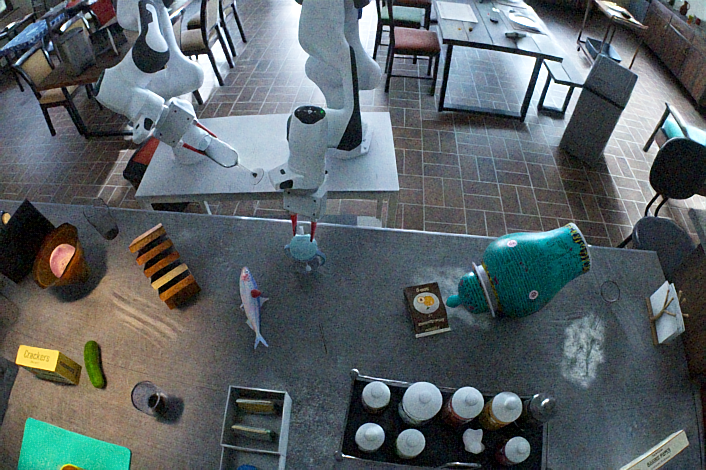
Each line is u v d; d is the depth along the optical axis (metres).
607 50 3.854
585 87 2.367
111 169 2.787
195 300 1.068
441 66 3.601
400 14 3.339
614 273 1.092
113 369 0.928
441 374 0.933
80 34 2.202
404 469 0.792
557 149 2.850
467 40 2.397
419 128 2.973
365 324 1.024
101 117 3.274
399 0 3.627
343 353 0.975
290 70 3.562
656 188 1.355
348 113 0.898
